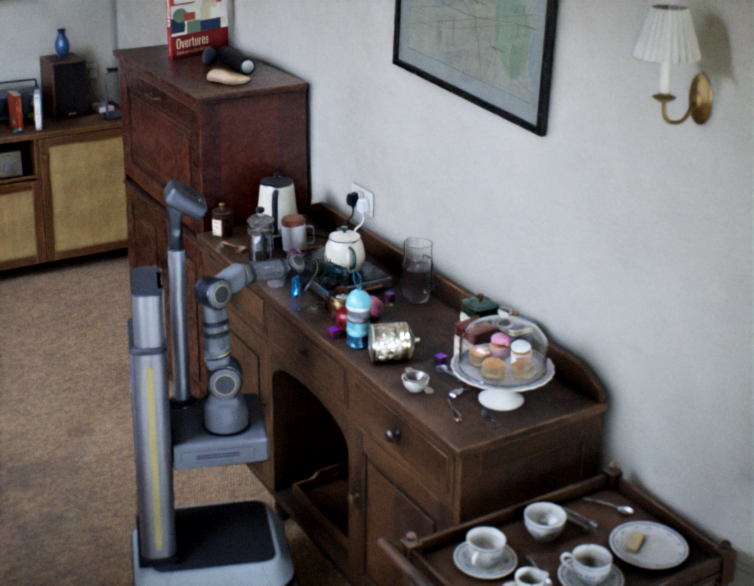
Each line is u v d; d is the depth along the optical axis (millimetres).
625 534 2758
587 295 3100
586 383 3079
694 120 2668
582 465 3070
